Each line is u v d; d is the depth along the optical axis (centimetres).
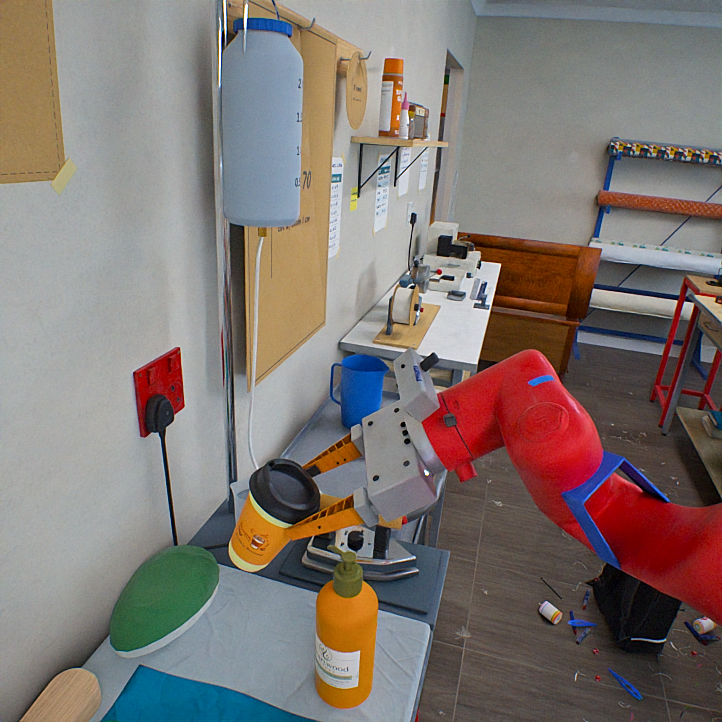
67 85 62.5
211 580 81.8
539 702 162.2
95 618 84.3
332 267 171.8
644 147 380.5
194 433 106.0
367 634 65.7
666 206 402.1
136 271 81.2
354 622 64.1
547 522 244.1
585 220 440.2
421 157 283.9
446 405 52.5
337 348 192.4
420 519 172.8
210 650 76.9
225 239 86.1
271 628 81.3
